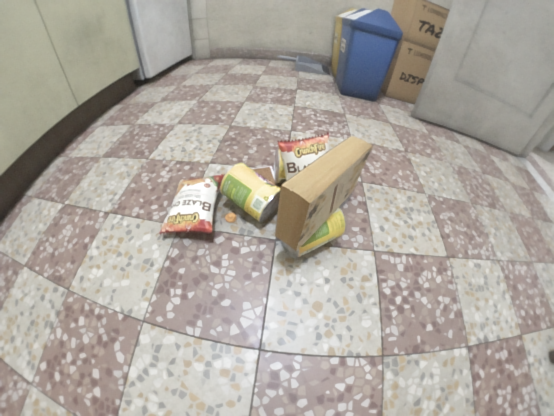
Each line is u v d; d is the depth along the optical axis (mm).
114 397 209
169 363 259
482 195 538
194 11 1021
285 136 633
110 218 415
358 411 226
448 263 383
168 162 539
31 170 472
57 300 284
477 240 423
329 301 338
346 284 357
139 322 292
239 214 442
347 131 681
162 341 279
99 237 383
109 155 561
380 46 677
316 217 285
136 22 680
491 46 481
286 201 254
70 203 435
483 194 542
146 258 365
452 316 310
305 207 236
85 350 243
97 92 697
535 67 453
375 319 317
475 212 486
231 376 258
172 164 534
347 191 353
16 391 162
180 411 216
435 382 239
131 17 658
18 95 331
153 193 468
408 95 935
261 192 380
